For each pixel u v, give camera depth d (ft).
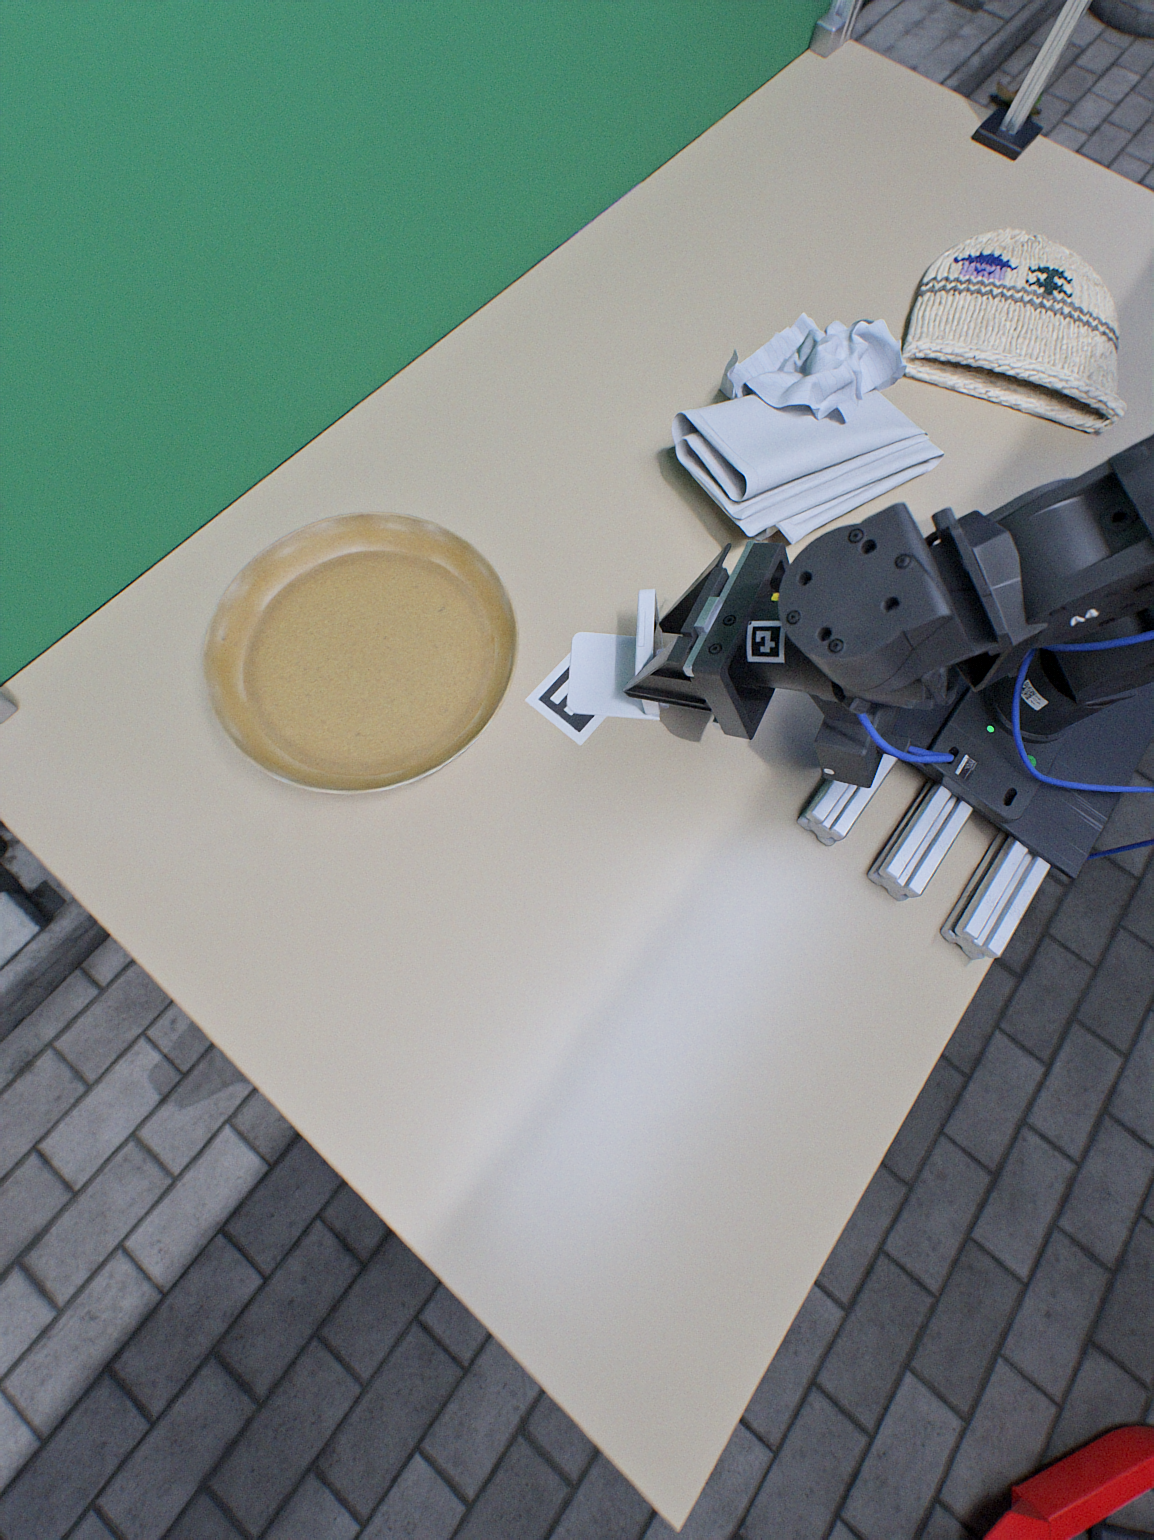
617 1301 1.325
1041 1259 3.512
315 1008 1.474
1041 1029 3.890
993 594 0.981
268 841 1.590
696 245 2.355
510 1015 1.489
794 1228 1.381
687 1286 1.339
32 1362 3.176
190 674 1.722
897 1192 3.579
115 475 1.584
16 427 1.362
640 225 2.376
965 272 2.229
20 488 1.439
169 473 1.691
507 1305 1.314
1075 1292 3.473
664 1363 1.296
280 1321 3.268
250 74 1.306
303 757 1.641
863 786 1.425
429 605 1.796
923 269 2.369
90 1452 3.081
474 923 1.551
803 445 1.802
